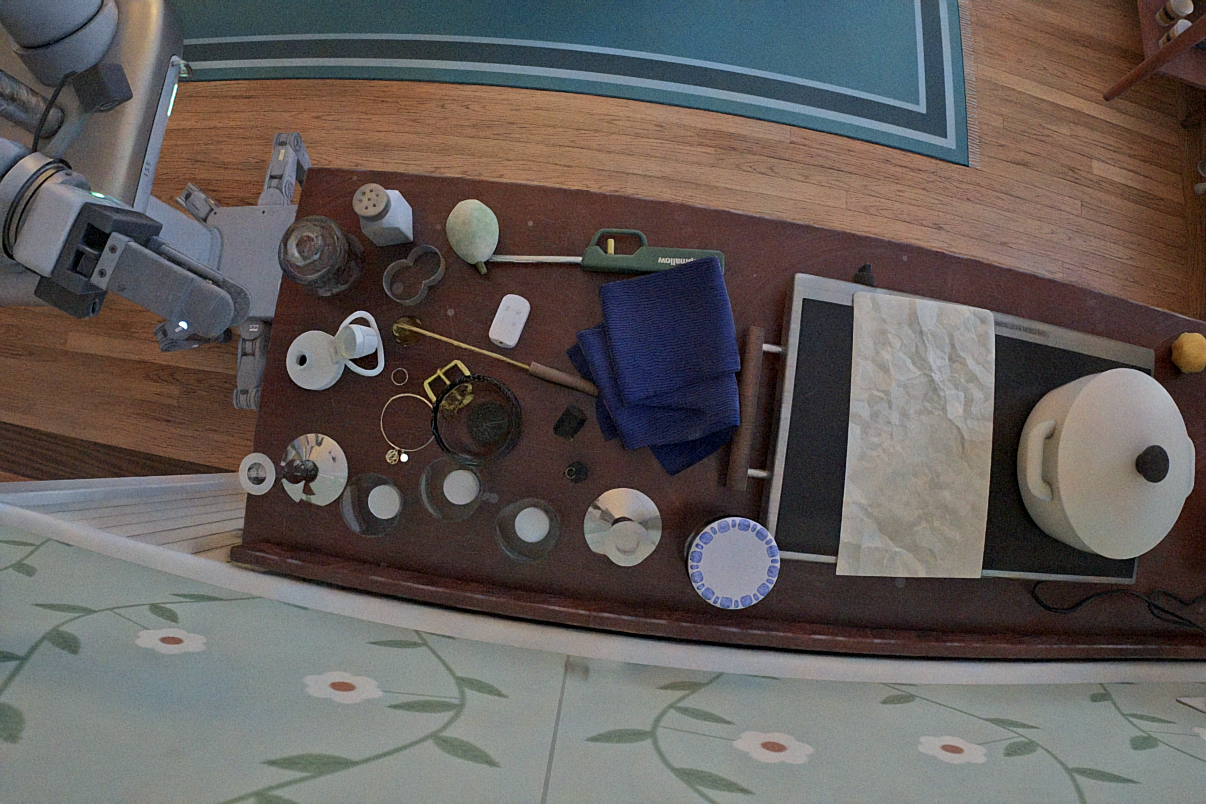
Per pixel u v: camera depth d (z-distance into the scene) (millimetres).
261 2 1748
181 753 324
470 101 1727
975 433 695
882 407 697
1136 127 1733
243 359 1439
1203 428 749
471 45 1732
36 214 279
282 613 640
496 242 737
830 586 738
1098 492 582
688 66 1727
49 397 1674
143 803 266
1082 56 1749
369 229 700
